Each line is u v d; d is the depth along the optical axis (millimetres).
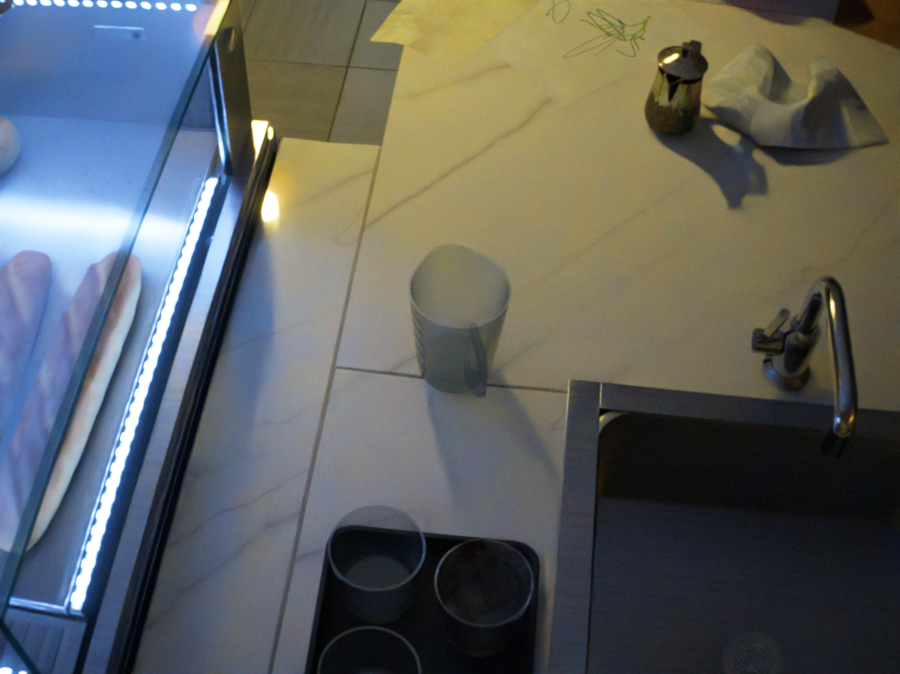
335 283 1230
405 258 1253
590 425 1112
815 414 1118
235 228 1236
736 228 1283
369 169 1341
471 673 951
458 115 1402
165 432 1065
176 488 1078
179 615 986
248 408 1128
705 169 1344
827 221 1292
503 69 1460
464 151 1361
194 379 1129
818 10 1562
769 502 1219
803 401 1131
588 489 1067
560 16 1533
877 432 1103
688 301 1214
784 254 1258
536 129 1386
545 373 1155
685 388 1142
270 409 1127
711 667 1120
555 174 1336
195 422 1128
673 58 1311
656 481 1212
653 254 1257
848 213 1301
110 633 934
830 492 1189
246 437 1106
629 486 1227
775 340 1110
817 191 1324
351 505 1059
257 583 1007
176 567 1016
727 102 1391
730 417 1117
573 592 999
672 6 1555
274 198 1311
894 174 1345
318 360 1165
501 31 1510
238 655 962
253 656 962
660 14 1542
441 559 1021
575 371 1156
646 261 1251
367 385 1146
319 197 1312
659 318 1200
